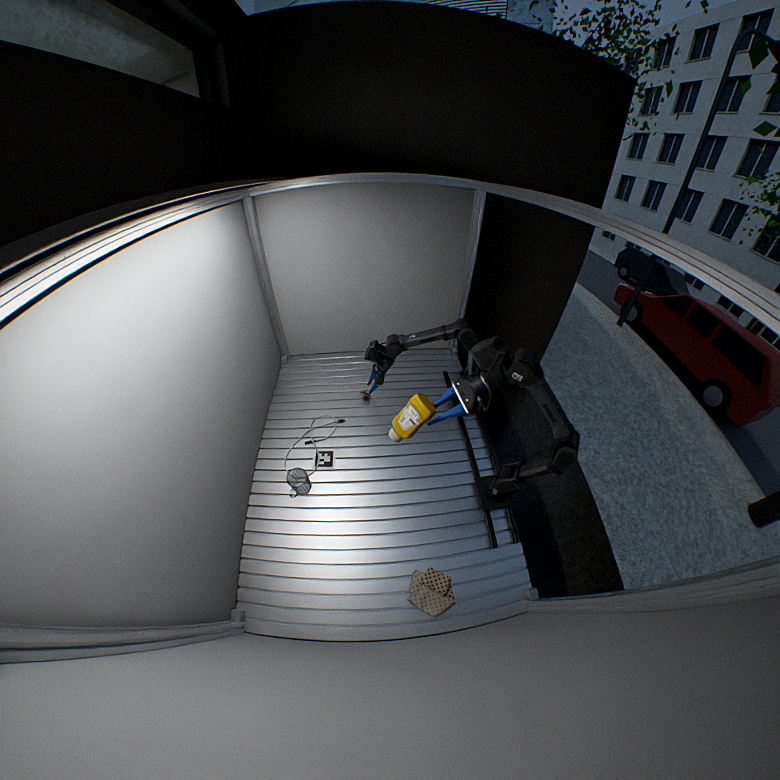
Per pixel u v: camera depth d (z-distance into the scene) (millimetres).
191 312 581
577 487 1735
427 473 976
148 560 338
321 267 1095
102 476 280
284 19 471
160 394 466
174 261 476
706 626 97
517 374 511
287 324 1311
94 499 253
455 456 1024
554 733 83
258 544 763
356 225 959
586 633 260
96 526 243
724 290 144
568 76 629
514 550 743
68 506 201
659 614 186
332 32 565
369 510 875
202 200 488
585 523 1512
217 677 216
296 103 874
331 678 284
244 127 806
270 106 862
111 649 161
